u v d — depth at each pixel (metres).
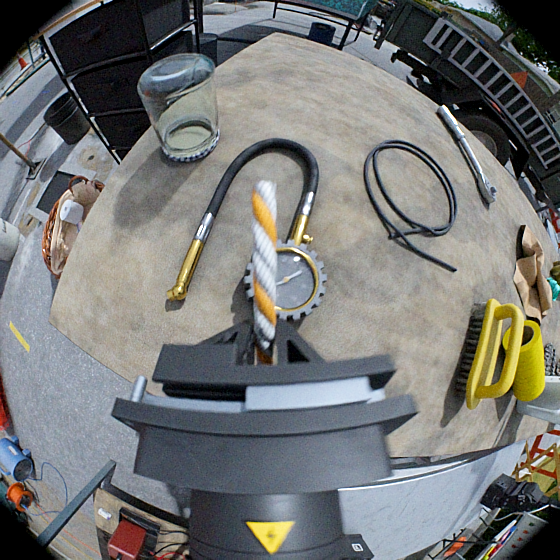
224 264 0.209
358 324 0.222
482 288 0.266
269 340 0.116
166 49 0.355
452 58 0.635
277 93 0.254
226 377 0.067
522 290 0.287
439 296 0.246
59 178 0.905
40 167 0.843
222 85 0.243
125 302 0.187
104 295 0.184
